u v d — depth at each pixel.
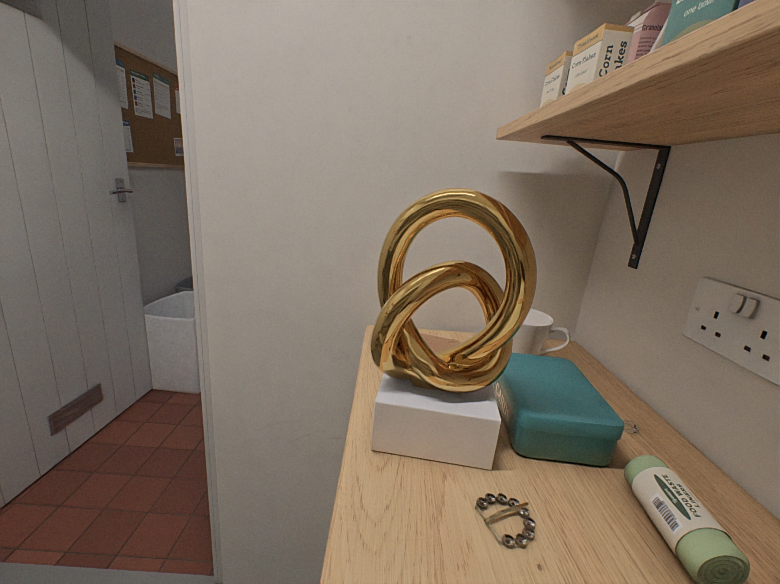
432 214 0.381
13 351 1.226
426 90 0.681
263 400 0.869
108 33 1.475
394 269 0.412
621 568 0.313
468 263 0.400
